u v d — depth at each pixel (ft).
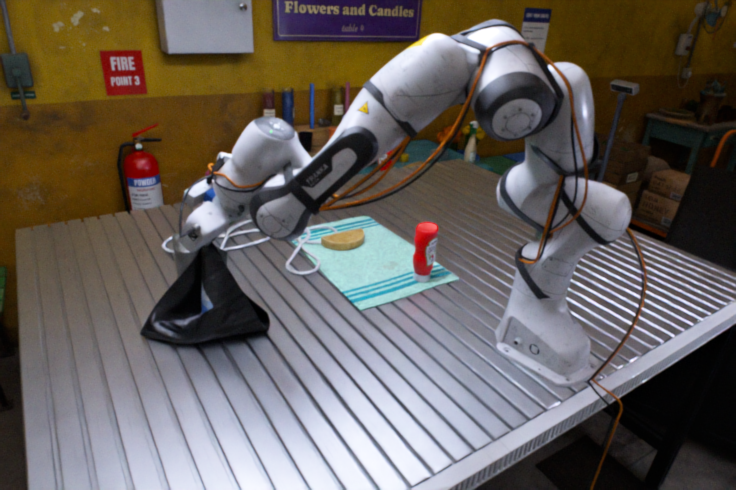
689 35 12.910
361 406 3.003
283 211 2.602
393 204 5.927
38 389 2.972
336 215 5.556
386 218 5.545
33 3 6.020
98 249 4.558
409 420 2.925
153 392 3.010
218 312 3.364
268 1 7.445
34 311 3.663
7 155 6.534
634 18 11.825
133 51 6.798
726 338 4.856
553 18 10.502
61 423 2.755
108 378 3.093
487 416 2.986
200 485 2.511
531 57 2.326
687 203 7.301
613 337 3.775
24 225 6.980
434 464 2.658
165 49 6.704
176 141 7.591
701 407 6.260
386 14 8.453
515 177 3.146
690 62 13.786
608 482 5.984
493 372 3.343
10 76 6.035
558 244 3.109
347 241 4.749
